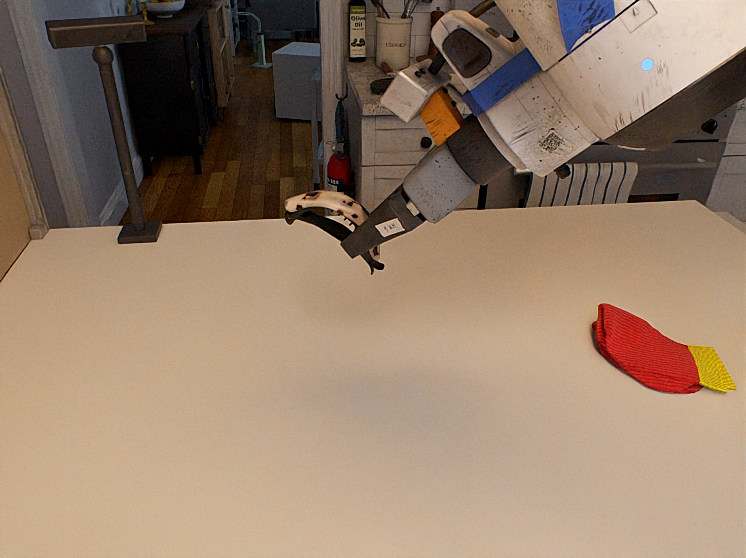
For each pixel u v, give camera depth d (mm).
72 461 580
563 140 385
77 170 2303
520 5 289
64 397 655
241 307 810
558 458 595
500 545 512
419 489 560
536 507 545
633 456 600
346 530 521
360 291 851
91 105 2737
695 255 963
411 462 587
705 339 770
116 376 686
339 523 527
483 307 822
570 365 719
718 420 645
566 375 704
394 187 1838
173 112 3375
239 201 3272
